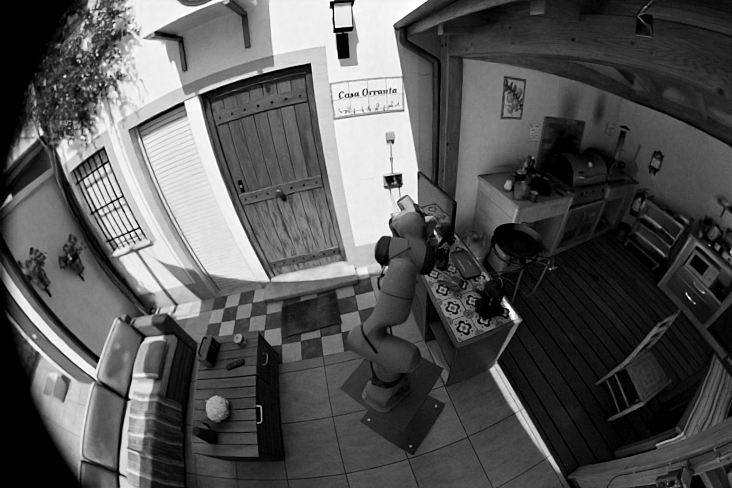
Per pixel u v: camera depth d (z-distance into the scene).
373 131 1.889
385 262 0.786
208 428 0.832
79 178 0.791
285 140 1.729
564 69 1.787
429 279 1.456
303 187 2.016
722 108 0.955
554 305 2.168
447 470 1.104
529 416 1.354
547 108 2.260
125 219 1.340
